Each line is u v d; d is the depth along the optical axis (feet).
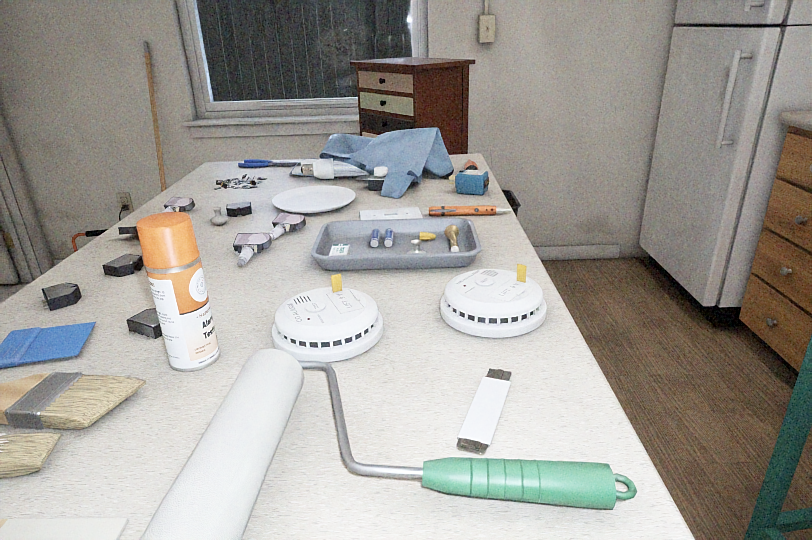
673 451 5.542
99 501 1.360
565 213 9.653
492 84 8.741
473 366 1.839
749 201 6.794
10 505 1.357
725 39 6.731
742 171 6.634
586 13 8.300
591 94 8.799
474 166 3.926
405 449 1.492
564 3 8.244
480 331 1.984
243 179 4.208
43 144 9.184
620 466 1.408
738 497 4.992
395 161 3.980
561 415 1.599
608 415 1.584
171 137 9.123
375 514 1.298
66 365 1.923
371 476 1.407
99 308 2.313
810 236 5.891
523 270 2.107
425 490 1.359
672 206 8.223
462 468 1.282
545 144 9.142
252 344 2.011
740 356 7.028
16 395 1.672
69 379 1.733
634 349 7.252
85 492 1.388
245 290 2.427
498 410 1.610
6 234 9.448
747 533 4.331
